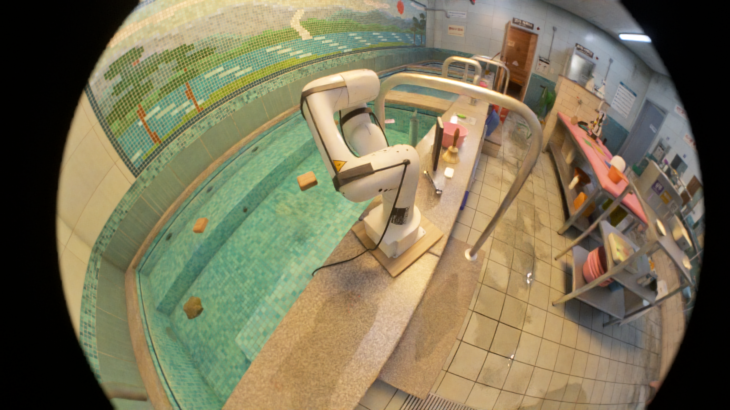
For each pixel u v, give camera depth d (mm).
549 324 832
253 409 260
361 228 578
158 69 319
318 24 1102
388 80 522
